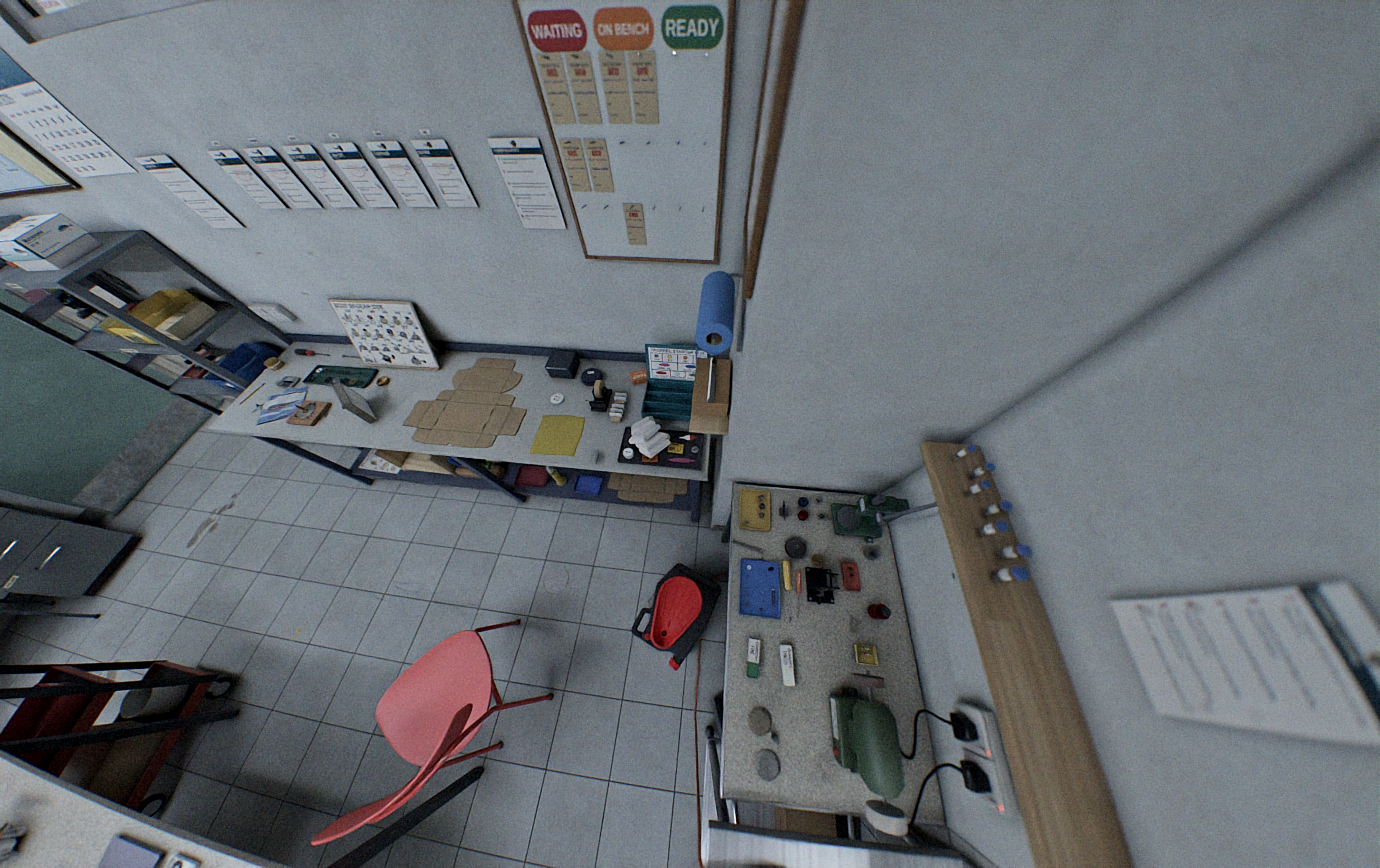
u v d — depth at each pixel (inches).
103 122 32.59
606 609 65.86
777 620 37.25
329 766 52.99
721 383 41.54
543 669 60.56
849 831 40.54
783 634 36.50
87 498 72.75
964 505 26.45
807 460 39.02
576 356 57.58
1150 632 16.23
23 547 56.88
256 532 75.20
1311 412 11.91
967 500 26.67
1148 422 17.52
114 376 75.98
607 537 73.61
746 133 29.93
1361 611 10.04
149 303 52.77
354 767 52.98
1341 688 10.19
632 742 54.77
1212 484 14.77
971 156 13.00
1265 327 13.33
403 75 28.41
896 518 38.11
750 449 38.16
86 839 26.89
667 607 52.42
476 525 75.55
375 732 55.56
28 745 34.62
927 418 29.09
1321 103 9.73
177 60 27.91
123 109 31.49
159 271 51.97
